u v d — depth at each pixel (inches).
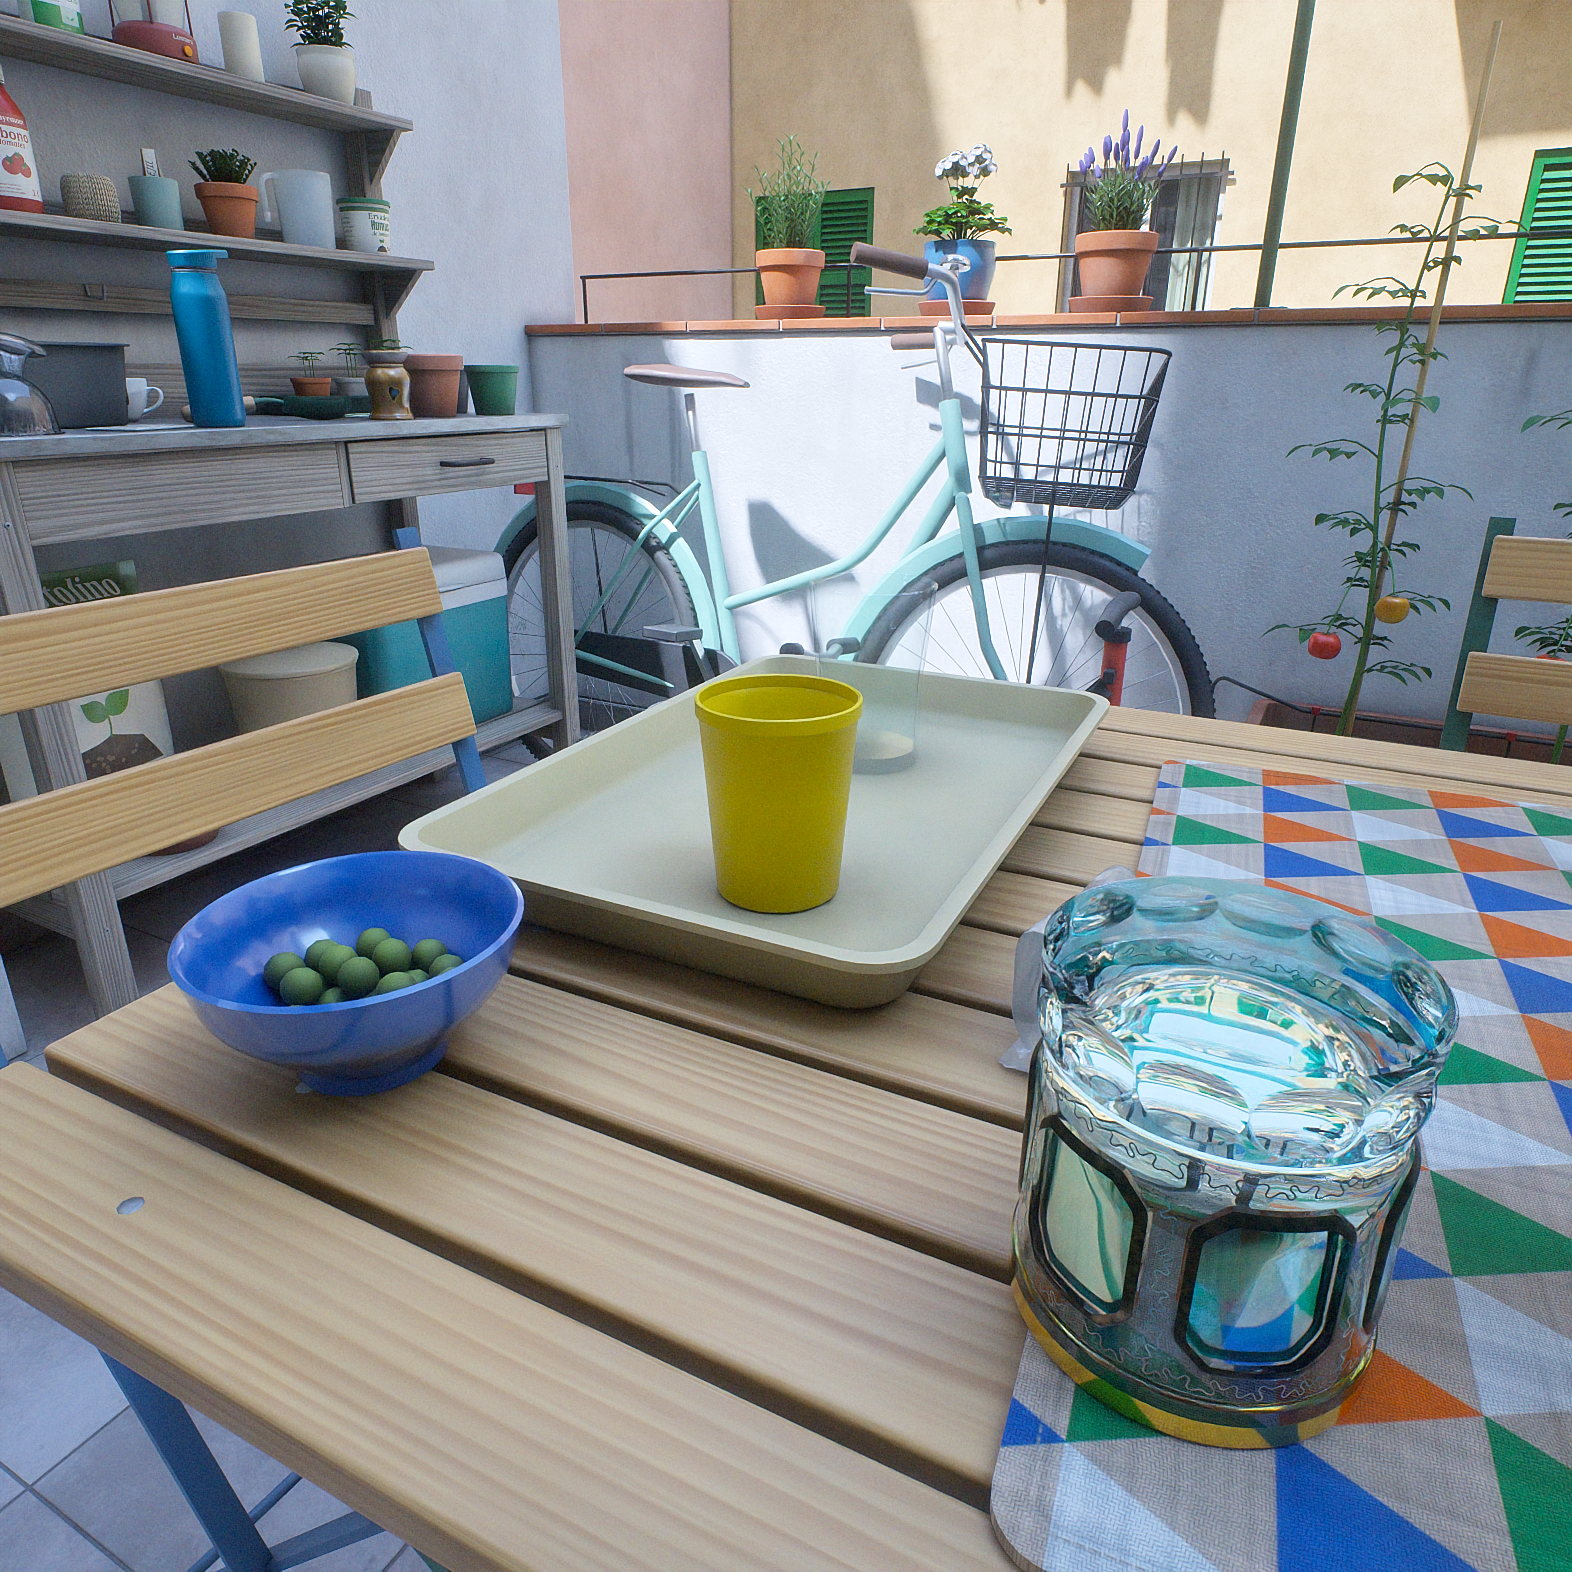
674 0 285.08
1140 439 73.34
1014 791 23.05
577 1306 10.72
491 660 87.95
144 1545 35.85
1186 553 83.13
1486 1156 12.32
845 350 91.17
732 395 97.52
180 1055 14.30
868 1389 9.64
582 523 96.18
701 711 16.95
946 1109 13.68
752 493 99.61
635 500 92.65
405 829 18.26
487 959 12.95
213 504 60.60
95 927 58.63
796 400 94.69
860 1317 10.38
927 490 91.50
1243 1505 8.51
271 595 29.22
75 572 65.79
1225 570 82.16
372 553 86.56
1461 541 74.34
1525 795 23.39
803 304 94.37
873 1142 12.74
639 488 105.41
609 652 94.56
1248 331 76.58
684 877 19.06
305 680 71.19
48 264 68.00
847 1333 10.20
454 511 101.63
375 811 95.77
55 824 24.52
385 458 70.42
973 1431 9.26
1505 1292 10.49
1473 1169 12.12
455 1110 13.26
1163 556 84.00
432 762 79.33
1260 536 80.28
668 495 104.06
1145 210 80.13
